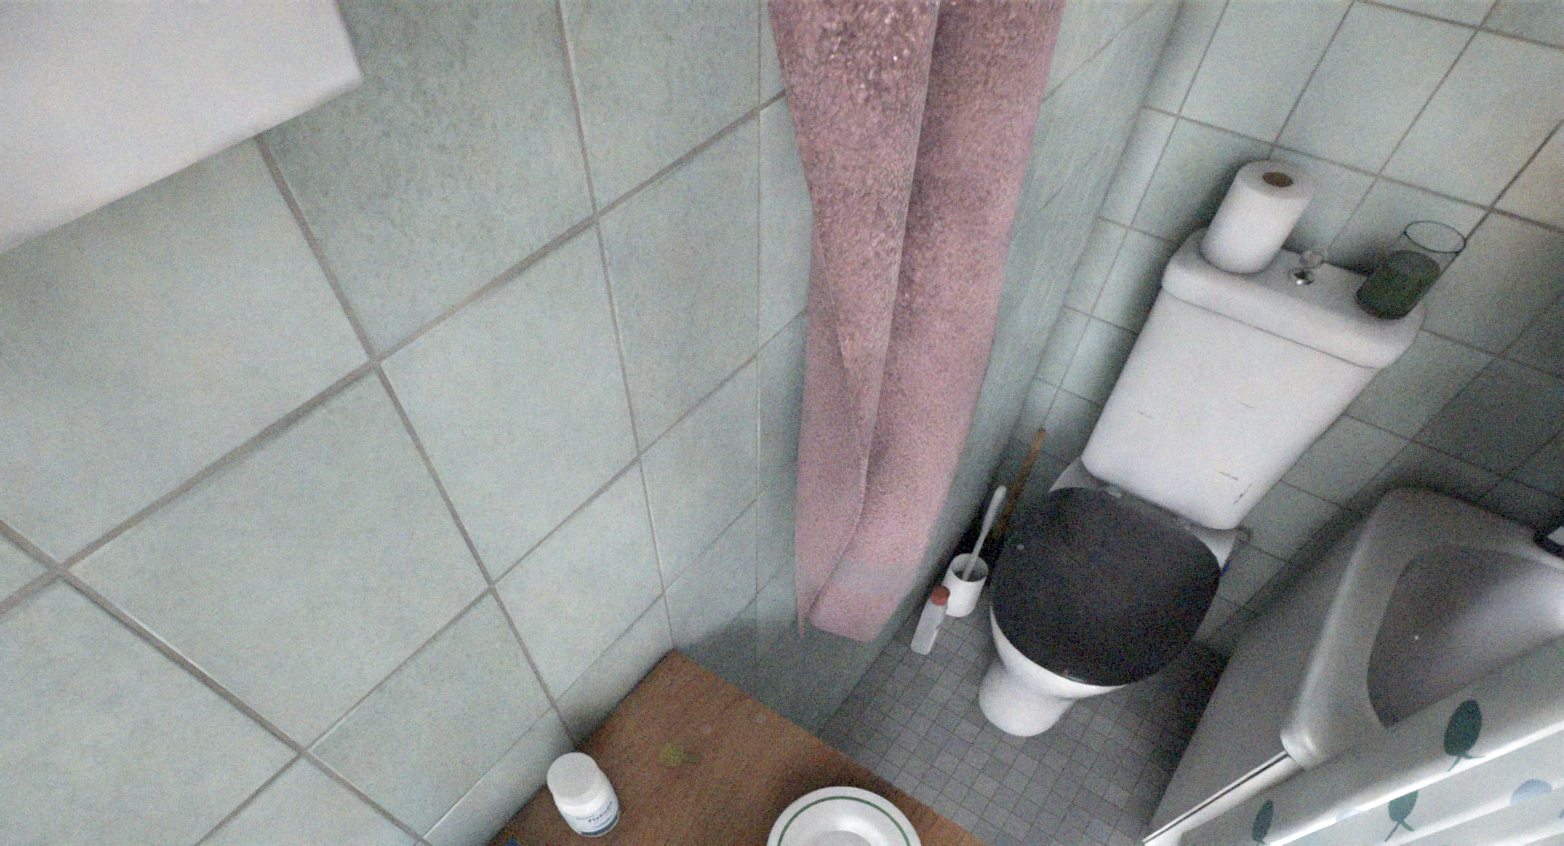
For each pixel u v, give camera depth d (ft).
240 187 0.777
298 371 0.927
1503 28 2.743
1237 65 3.230
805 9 0.972
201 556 0.949
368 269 0.932
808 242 1.740
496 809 1.947
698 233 1.405
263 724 1.180
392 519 1.168
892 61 1.006
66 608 0.852
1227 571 5.088
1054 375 4.780
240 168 0.768
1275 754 3.377
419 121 0.888
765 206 1.531
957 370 1.539
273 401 0.921
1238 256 3.362
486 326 1.123
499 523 1.377
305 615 1.129
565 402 1.351
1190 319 3.595
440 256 1.001
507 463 1.312
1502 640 4.119
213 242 0.783
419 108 0.881
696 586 2.240
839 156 1.090
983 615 5.815
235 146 0.755
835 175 1.108
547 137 1.039
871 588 2.146
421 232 0.962
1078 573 4.074
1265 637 4.666
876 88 1.029
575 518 1.562
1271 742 3.511
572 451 1.439
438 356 1.081
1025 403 5.051
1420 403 3.740
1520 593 3.887
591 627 1.854
